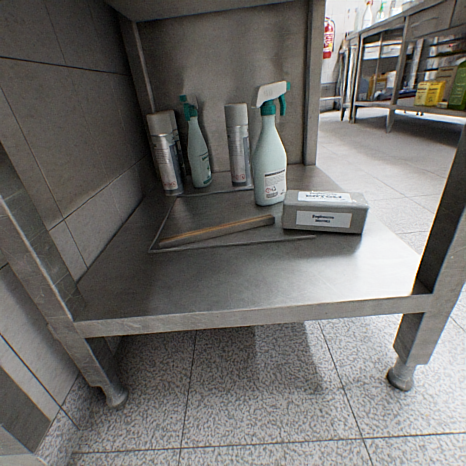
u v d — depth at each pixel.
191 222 0.628
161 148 0.743
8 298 0.351
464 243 0.310
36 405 0.377
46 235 0.339
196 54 0.805
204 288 0.411
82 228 0.528
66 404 0.439
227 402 0.483
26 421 0.358
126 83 0.824
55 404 0.415
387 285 0.374
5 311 0.345
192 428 0.451
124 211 0.726
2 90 0.374
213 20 0.764
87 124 0.584
